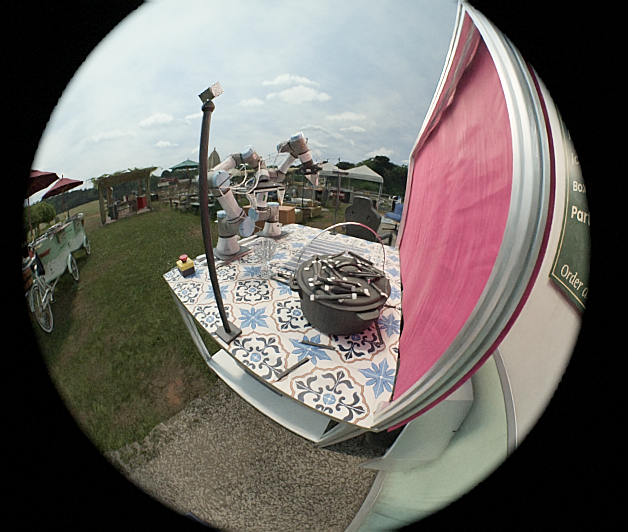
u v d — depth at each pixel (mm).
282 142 710
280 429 624
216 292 331
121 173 4648
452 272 219
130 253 2290
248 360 330
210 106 192
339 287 394
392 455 206
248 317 465
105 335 653
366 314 353
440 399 104
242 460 369
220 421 582
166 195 12930
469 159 166
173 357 904
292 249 977
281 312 503
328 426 657
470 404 185
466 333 93
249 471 306
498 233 99
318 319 415
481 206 142
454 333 149
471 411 161
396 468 189
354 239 1244
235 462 342
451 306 189
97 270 1414
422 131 440
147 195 7494
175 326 1206
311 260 558
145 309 1241
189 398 652
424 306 307
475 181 156
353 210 2117
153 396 514
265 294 579
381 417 182
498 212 100
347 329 397
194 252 2725
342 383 292
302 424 546
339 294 393
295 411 617
